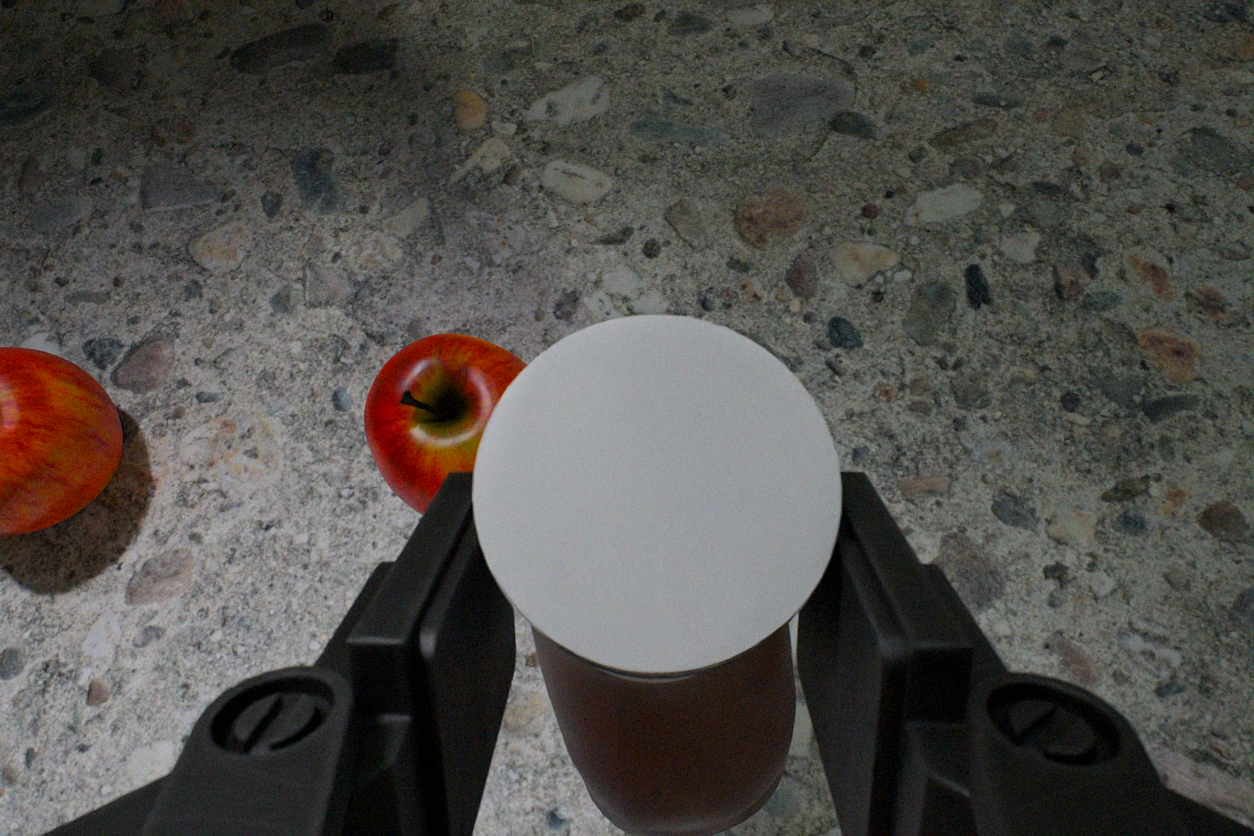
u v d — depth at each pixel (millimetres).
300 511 334
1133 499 313
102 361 365
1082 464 319
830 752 92
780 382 90
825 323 347
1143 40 387
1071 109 376
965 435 326
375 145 397
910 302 348
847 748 84
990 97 382
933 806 66
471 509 96
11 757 308
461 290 365
